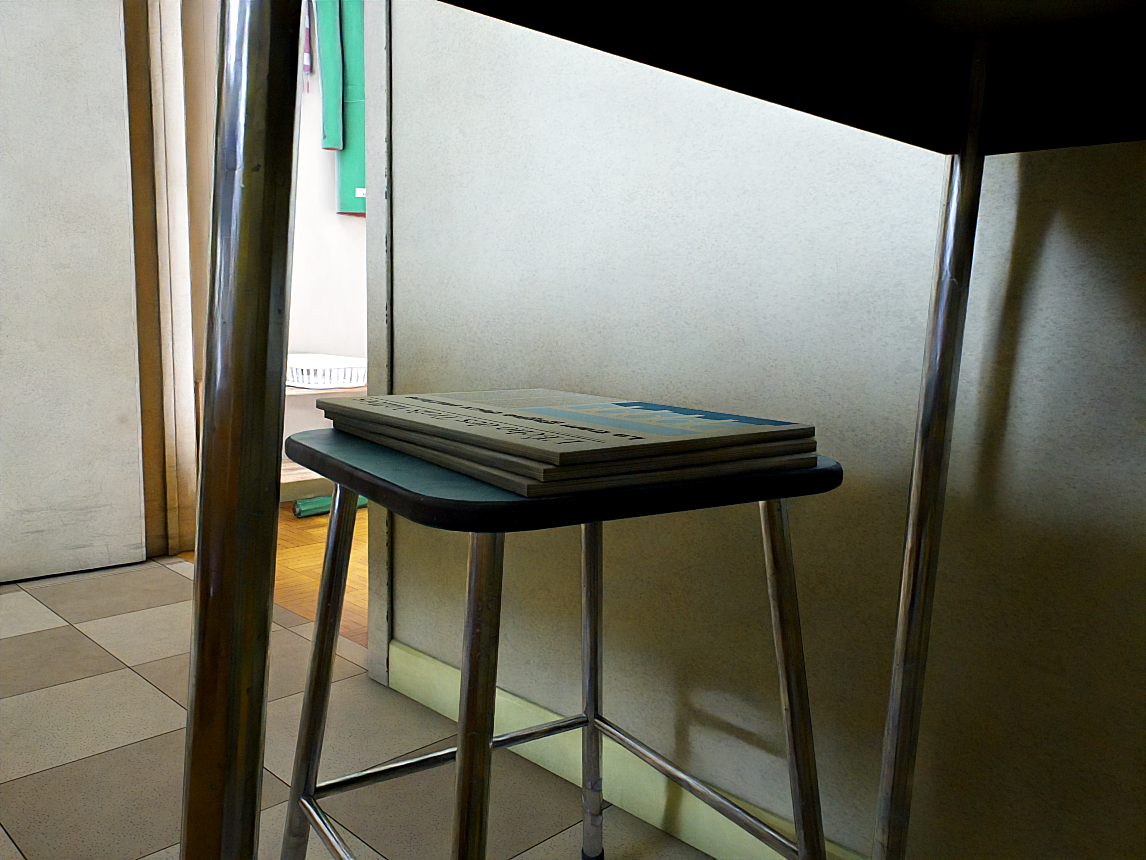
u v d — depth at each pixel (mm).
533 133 1055
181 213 1942
